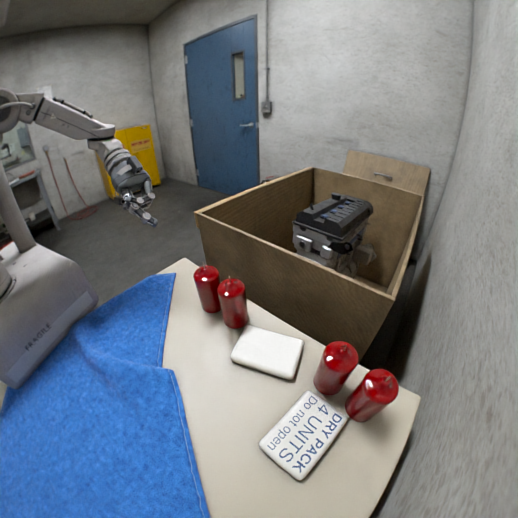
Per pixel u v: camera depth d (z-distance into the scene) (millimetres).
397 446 217
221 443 238
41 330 287
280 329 402
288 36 1551
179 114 3028
